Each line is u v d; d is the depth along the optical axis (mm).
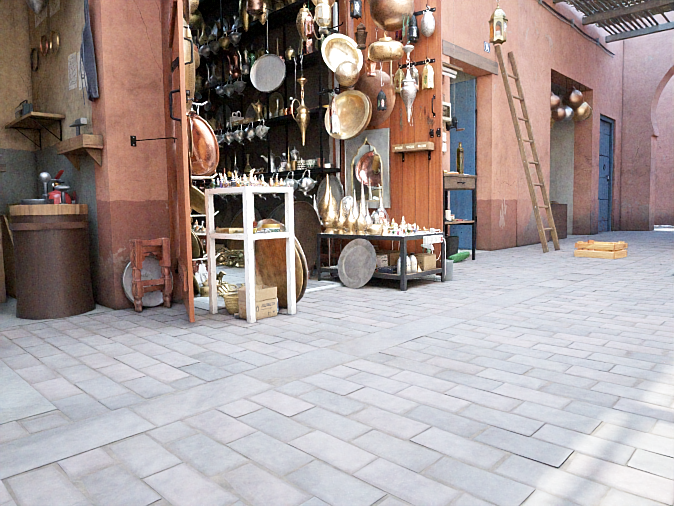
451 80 6546
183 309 2809
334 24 4114
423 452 1124
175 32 2481
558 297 2956
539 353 1847
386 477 1020
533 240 6872
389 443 1172
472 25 5465
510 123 6232
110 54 2715
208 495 966
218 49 4907
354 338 2128
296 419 1320
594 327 2220
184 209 2364
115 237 2785
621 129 9756
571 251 5762
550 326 2251
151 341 2131
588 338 2037
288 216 2565
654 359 1746
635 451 1107
